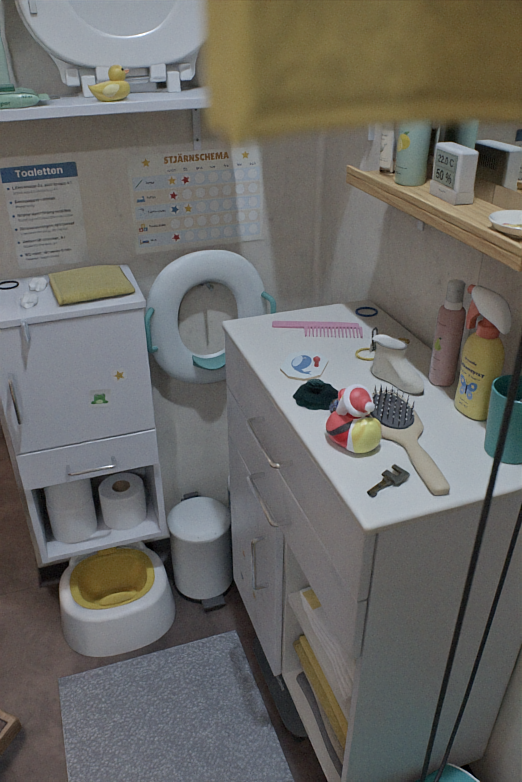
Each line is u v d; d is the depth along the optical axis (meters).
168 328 1.475
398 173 1.014
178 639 1.635
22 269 1.348
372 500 0.797
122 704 1.471
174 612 1.697
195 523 1.645
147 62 1.141
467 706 1.082
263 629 1.389
